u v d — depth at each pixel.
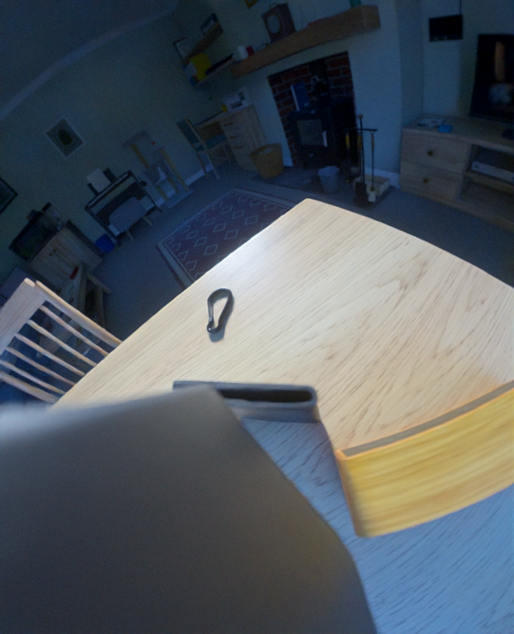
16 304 0.435
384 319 0.165
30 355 1.557
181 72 1.974
